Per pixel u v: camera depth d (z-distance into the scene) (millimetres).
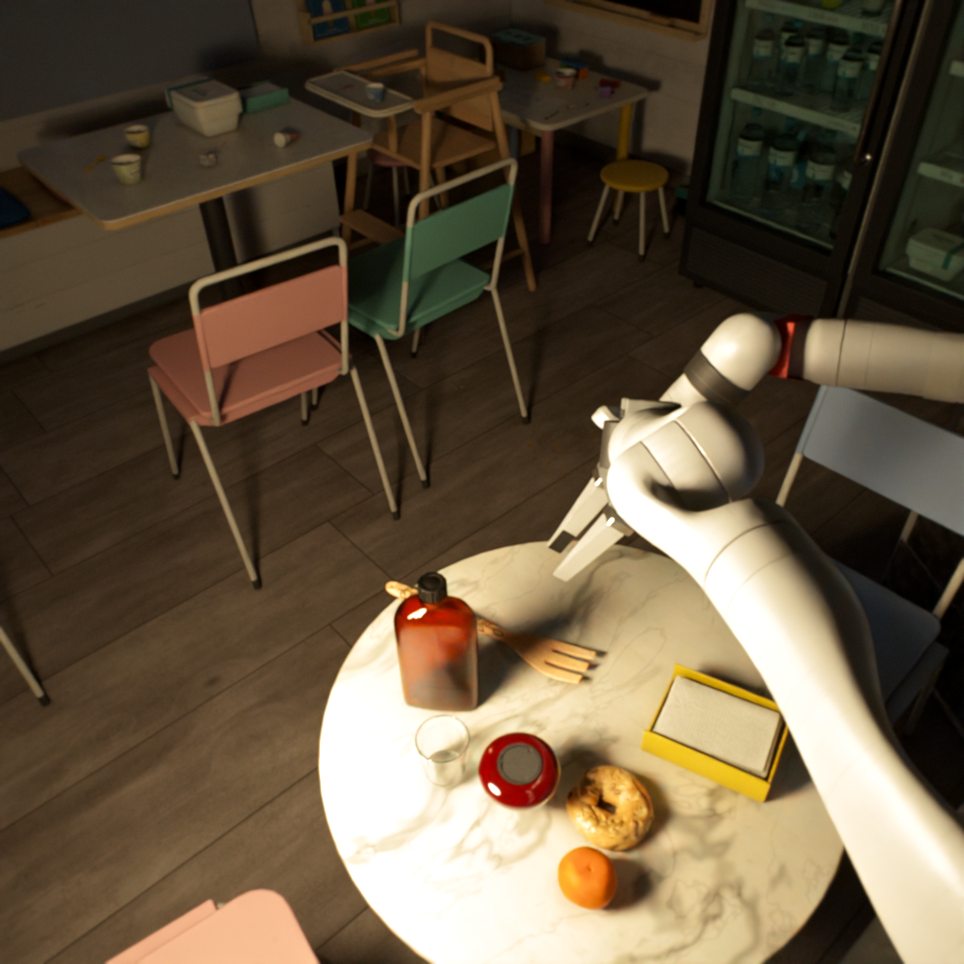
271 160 2349
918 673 1453
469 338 3054
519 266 3435
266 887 1651
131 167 2217
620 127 3551
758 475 579
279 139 2427
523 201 3877
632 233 3634
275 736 1891
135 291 3113
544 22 4084
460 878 915
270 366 2117
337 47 3704
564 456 2575
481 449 2603
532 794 906
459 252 2198
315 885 1653
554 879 913
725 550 514
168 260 3138
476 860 929
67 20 2944
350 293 2372
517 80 3564
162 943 1152
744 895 899
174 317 3183
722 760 977
